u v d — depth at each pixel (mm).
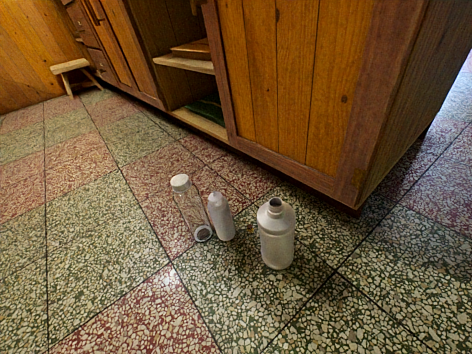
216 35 522
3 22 1709
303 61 397
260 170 811
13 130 1561
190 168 886
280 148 579
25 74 1908
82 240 679
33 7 1777
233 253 569
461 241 506
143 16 848
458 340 379
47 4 1825
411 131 548
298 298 466
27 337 486
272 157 615
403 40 272
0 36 1729
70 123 1497
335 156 457
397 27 270
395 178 683
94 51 1561
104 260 611
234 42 501
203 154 951
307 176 545
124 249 629
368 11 289
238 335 431
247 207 682
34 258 653
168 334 450
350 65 341
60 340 472
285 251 462
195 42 891
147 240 642
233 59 533
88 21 1272
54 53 1972
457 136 793
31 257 657
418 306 424
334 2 313
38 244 693
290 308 454
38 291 568
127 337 457
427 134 827
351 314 430
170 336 447
